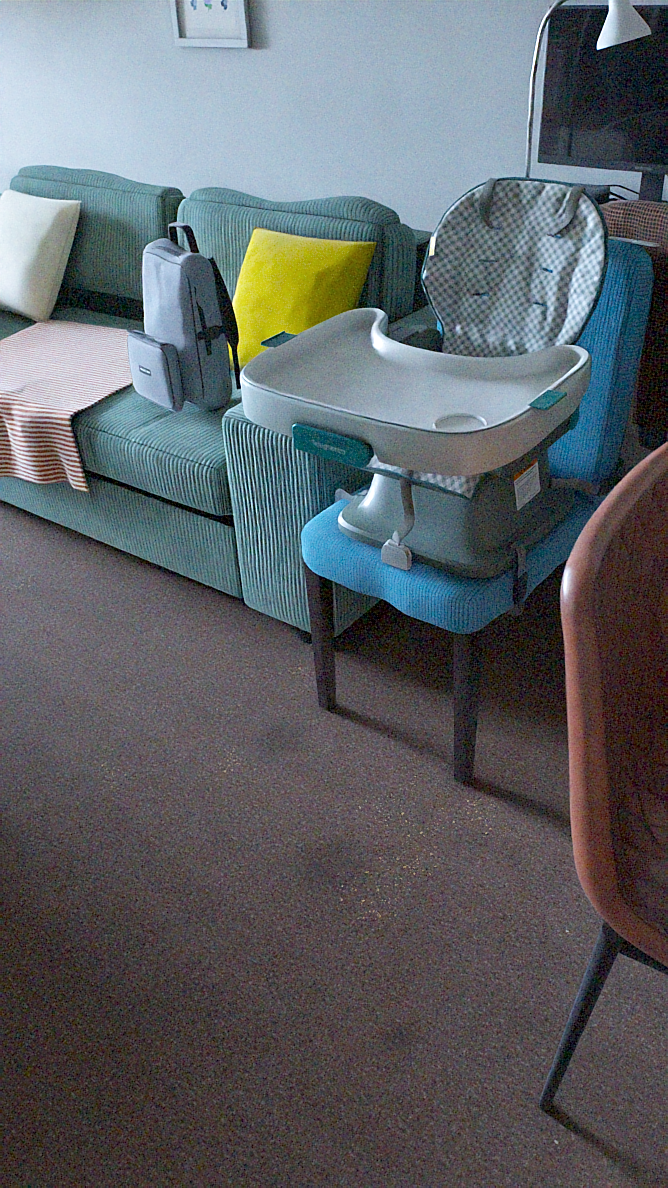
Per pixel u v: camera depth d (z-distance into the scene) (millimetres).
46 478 2632
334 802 1948
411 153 2716
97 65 3258
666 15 2010
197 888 1787
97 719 2191
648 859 1193
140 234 2994
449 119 2600
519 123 2491
